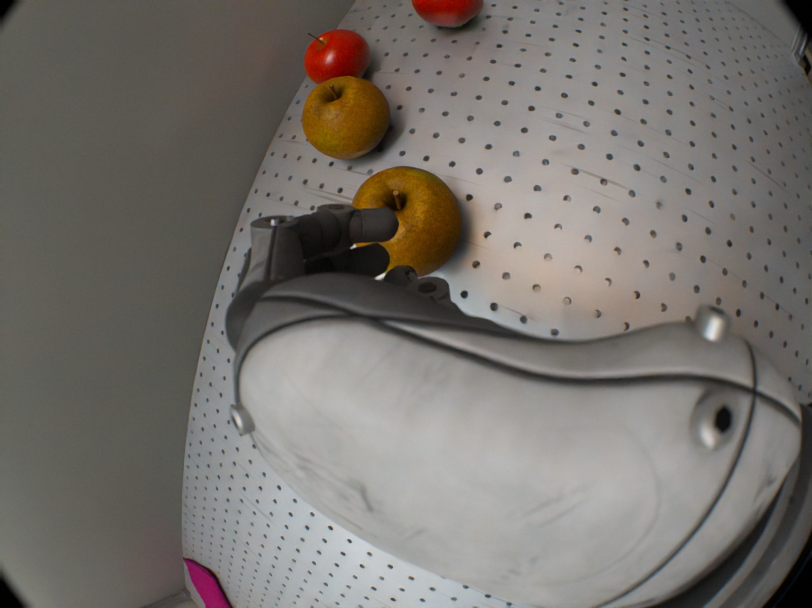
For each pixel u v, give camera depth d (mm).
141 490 339
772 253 146
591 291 223
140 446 333
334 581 290
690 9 157
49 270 184
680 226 193
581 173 230
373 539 52
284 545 322
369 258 143
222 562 378
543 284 239
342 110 246
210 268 372
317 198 332
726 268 172
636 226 210
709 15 143
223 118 301
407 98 300
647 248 205
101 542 255
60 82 118
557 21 237
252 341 53
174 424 384
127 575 296
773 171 138
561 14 235
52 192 163
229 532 367
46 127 129
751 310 157
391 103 307
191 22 202
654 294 201
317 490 51
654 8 183
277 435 51
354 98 246
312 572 303
